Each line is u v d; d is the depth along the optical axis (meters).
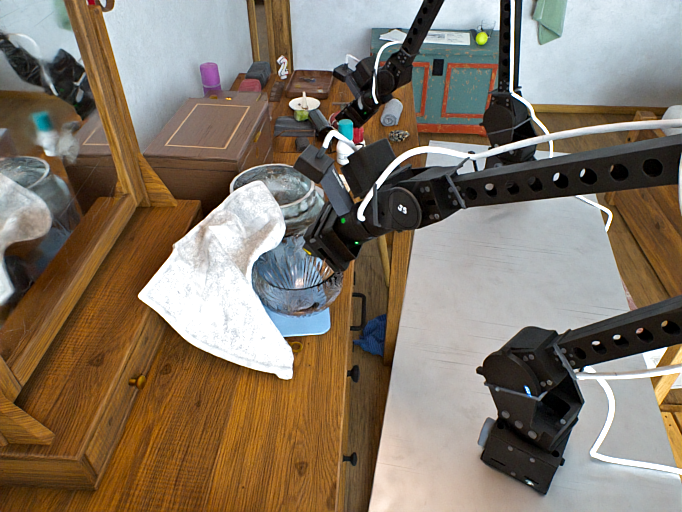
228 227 0.895
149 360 0.809
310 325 0.875
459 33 3.091
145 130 1.253
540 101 3.489
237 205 0.917
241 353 0.800
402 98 1.837
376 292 2.182
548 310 0.929
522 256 1.043
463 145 1.396
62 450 0.619
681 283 2.047
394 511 0.659
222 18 1.847
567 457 0.715
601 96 3.444
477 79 3.011
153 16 1.273
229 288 0.821
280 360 0.797
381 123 1.686
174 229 0.952
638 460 0.712
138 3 1.190
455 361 0.841
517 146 0.555
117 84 0.857
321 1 3.173
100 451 0.666
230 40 1.960
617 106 3.469
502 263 1.027
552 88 3.429
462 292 0.964
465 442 0.732
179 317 0.787
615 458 0.706
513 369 0.614
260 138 1.165
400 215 0.644
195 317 0.798
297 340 0.855
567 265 1.022
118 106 0.873
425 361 0.841
